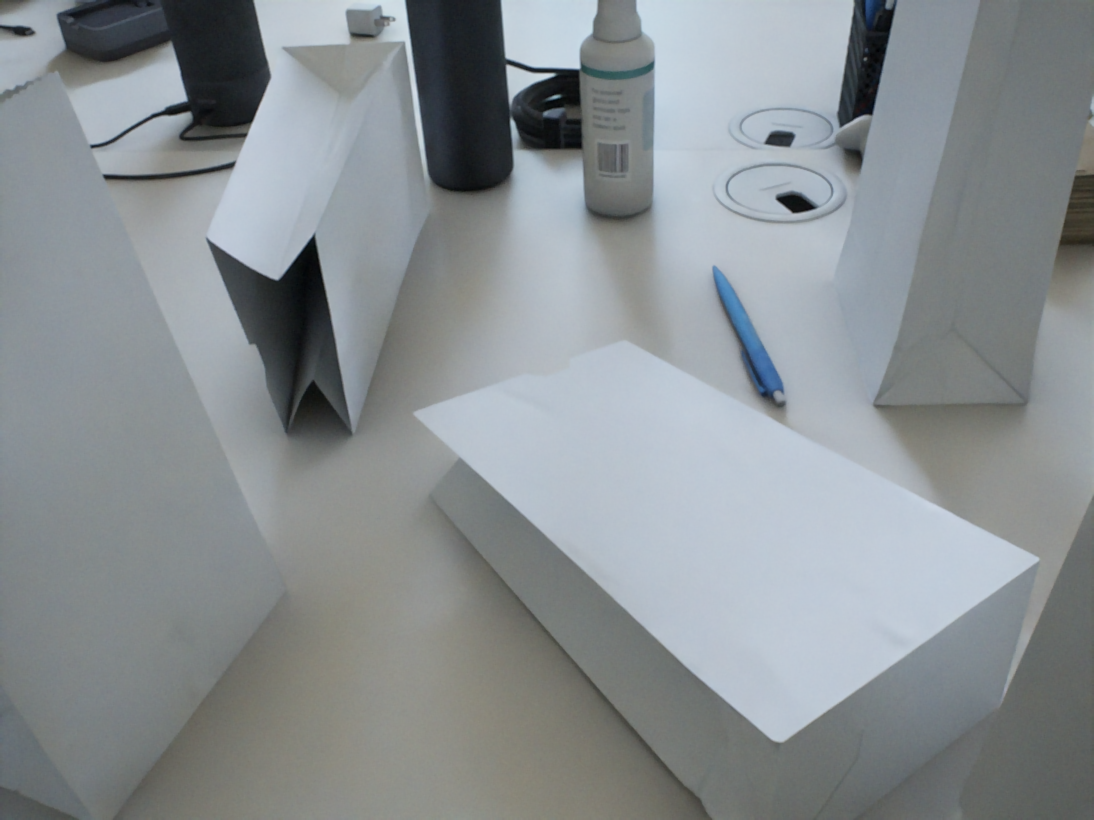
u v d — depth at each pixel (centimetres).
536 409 50.0
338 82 66.9
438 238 73.1
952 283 54.2
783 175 77.7
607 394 50.6
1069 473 52.1
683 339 62.5
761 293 65.9
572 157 81.9
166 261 72.5
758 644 35.6
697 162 80.2
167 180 82.2
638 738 41.7
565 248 71.2
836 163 79.0
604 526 41.8
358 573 49.2
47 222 34.0
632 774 40.5
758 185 76.7
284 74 65.3
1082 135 46.7
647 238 71.8
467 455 46.7
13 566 34.2
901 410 56.5
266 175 56.4
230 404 59.7
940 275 53.5
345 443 56.6
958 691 38.7
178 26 88.0
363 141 58.4
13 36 115.2
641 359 53.6
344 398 57.5
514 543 48.4
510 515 49.0
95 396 36.8
